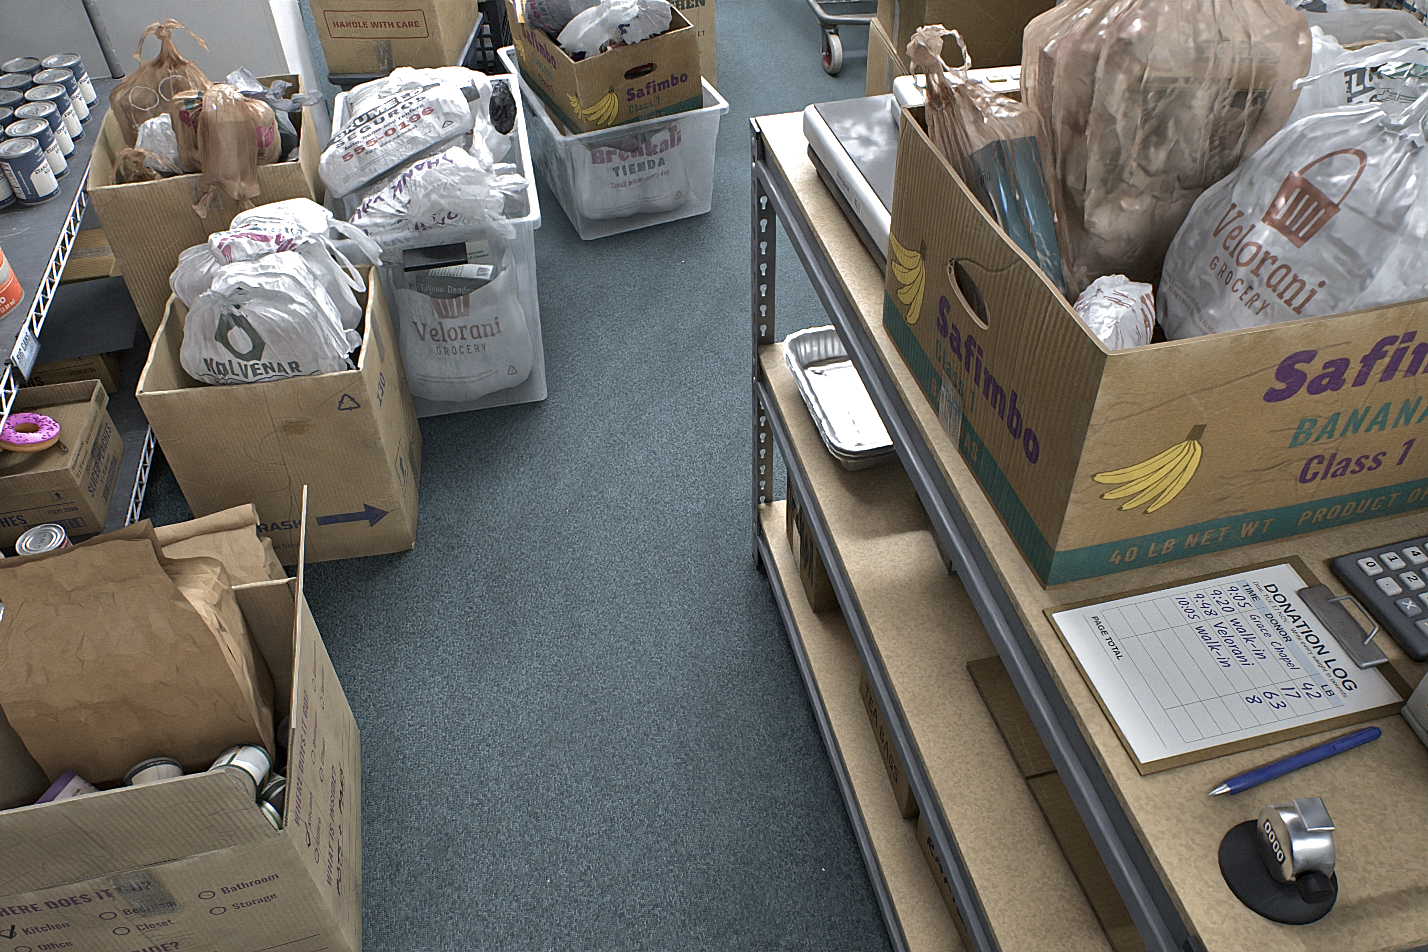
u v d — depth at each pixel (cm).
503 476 234.4
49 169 207.2
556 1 268.9
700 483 231.1
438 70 247.9
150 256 216.0
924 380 108.9
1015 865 115.6
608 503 227.6
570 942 162.0
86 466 202.9
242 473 200.1
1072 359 79.2
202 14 270.6
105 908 135.1
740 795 178.5
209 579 153.7
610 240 300.8
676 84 285.0
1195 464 84.5
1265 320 83.5
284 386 188.8
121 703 146.0
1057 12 93.9
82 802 117.9
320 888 145.4
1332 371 80.6
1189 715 81.8
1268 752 79.9
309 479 203.2
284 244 186.9
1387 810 76.4
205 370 188.9
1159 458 83.0
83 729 146.3
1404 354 81.2
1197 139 91.3
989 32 250.5
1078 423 80.2
